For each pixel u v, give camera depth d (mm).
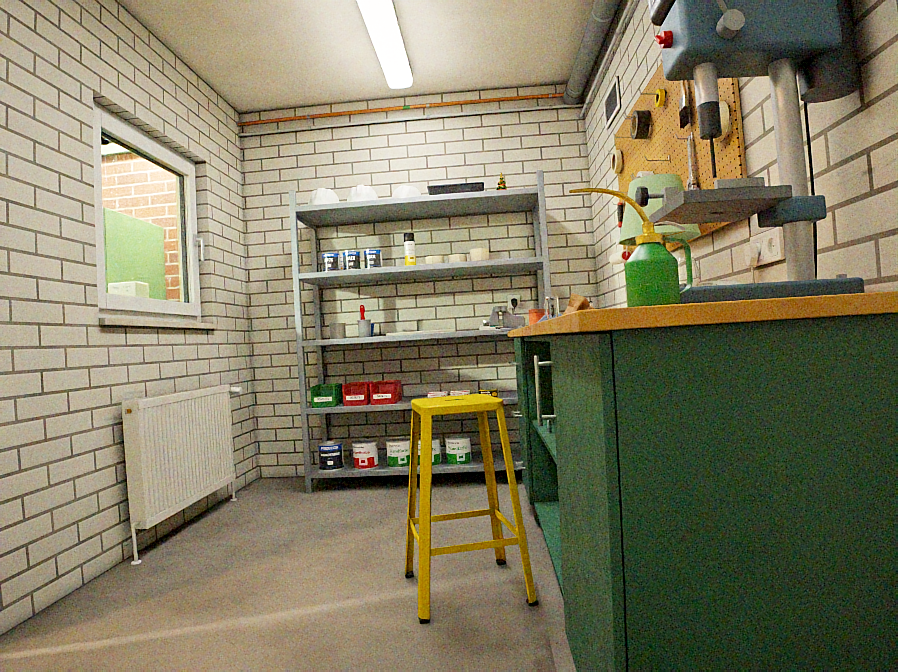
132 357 2433
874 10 938
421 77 3417
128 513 2322
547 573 1952
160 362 2652
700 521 769
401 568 2078
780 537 761
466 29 2898
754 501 764
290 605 1811
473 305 3620
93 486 2119
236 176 3645
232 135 3608
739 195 923
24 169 1854
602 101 3070
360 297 3669
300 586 1959
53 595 1858
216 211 3333
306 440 3258
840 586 755
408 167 3653
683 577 770
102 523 2152
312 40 2905
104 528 2162
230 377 3400
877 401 753
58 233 2012
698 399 770
